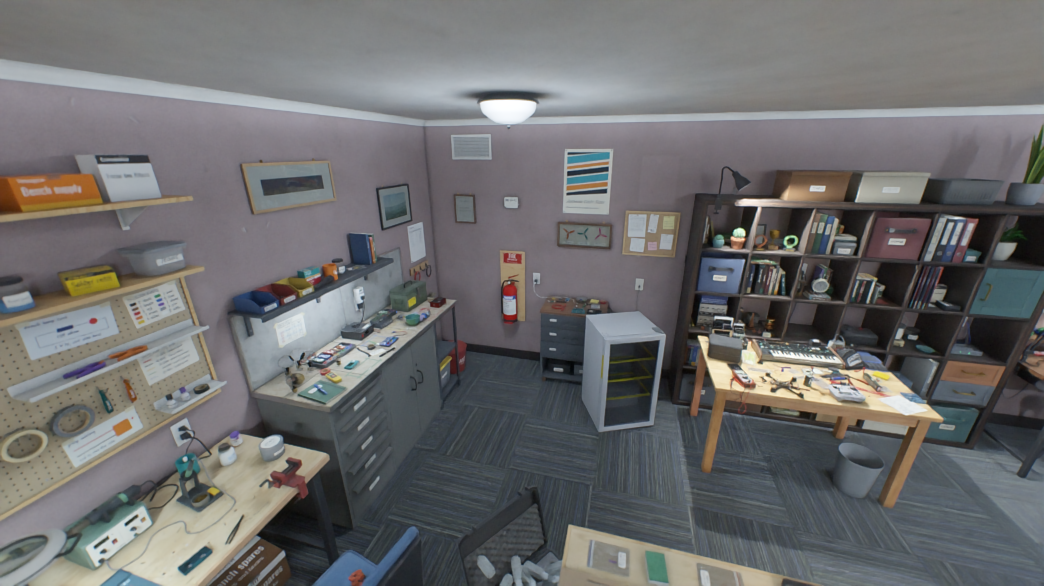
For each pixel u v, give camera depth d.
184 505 1.608
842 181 2.585
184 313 1.741
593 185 3.381
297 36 0.941
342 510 2.264
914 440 2.248
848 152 2.830
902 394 2.343
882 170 2.713
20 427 1.286
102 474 1.525
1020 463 2.768
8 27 0.867
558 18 0.816
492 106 1.887
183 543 1.453
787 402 2.379
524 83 1.612
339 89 1.758
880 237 2.603
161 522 1.535
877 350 2.842
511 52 1.100
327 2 0.725
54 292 1.341
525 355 4.150
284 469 1.695
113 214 1.489
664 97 2.054
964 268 2.650
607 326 2.990
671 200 3.257
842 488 2.533
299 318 2.387
